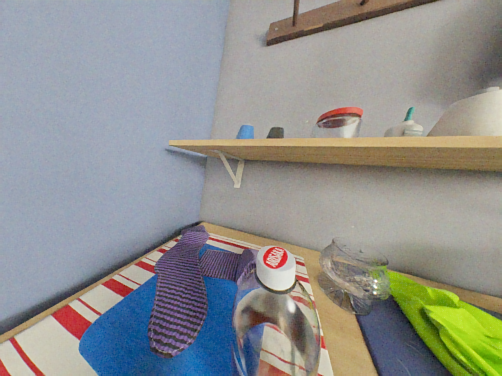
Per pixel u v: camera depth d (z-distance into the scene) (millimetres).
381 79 273
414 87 257
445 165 211
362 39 278
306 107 327
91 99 174
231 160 415
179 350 129
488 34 220
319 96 315
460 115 142
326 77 306
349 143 142
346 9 271
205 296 186
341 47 291
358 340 152
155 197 298
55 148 157
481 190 238
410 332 165
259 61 357
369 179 294
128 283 200
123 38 189
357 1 264
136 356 124
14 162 136
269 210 385
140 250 294
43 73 139
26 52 128
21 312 162
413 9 248
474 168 217
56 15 138
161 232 338
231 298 188
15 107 130
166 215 340
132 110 219
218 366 122
